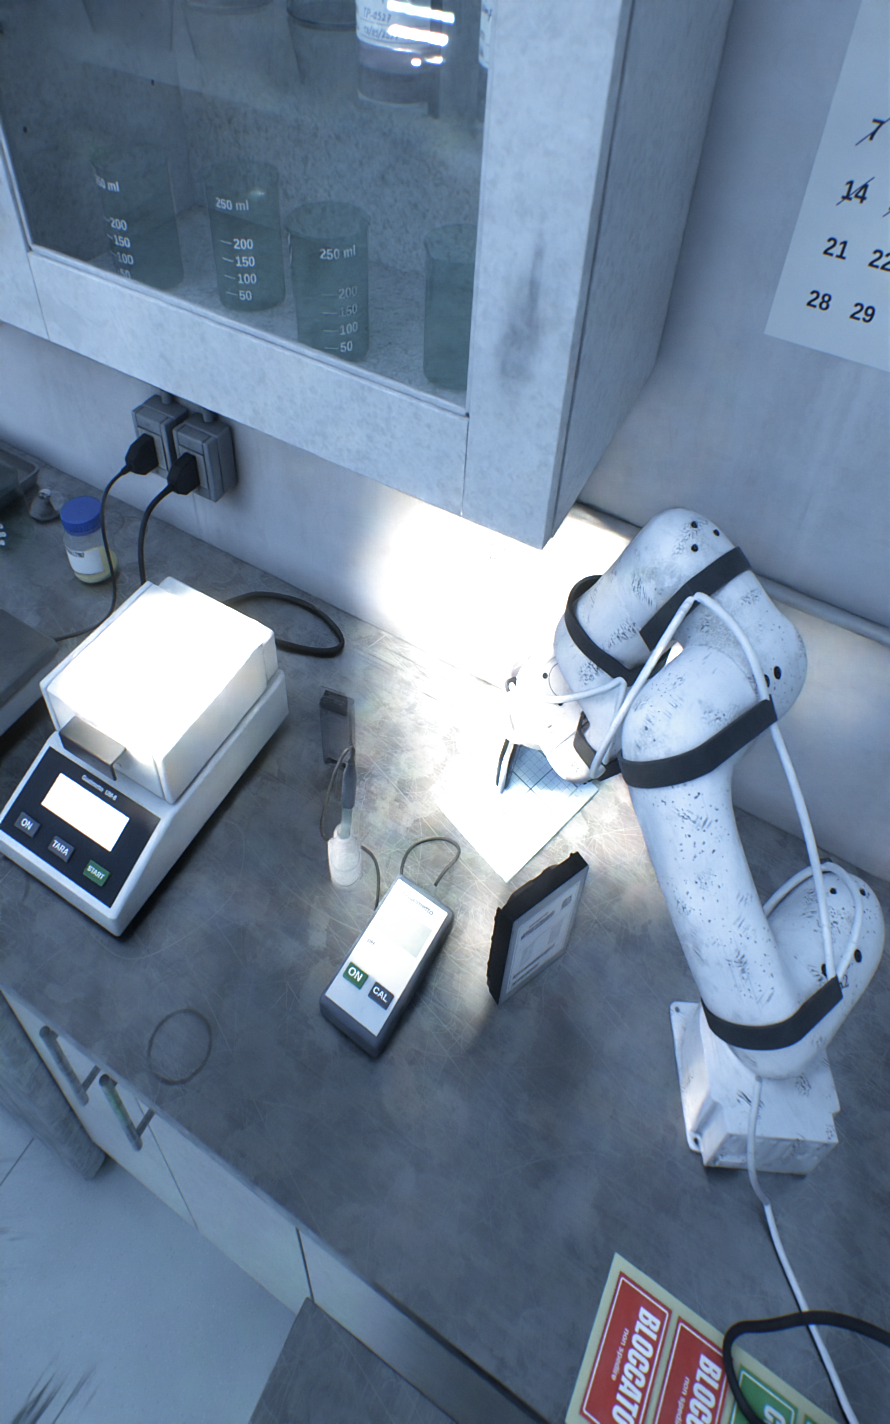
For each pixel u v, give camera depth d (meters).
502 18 0.425
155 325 0.678
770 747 0.964
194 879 0.940
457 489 0.607
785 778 0.977
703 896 0.558
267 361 0.636
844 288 0.675
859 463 0.743
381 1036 0.807
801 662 0.598
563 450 0.566
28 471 1.402
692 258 0.723
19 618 1.193
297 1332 0.682
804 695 0.902
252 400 0.667
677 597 0.601
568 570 0.977
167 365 0.697
